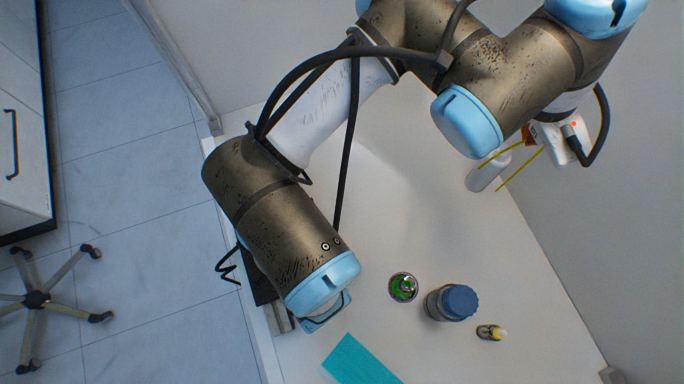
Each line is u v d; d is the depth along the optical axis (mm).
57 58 1917
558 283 738
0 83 1462
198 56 701
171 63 657
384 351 698
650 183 474
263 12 664
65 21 2006
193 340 1427
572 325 710
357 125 870
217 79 774
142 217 1605
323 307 468
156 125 1766
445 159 837
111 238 1573
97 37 1963
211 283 1502
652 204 482
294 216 295
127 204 1626
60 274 1422
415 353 696
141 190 1649
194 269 1523
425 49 270
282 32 723
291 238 286
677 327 509
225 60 735
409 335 707
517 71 243
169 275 1515
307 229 292
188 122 1770
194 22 631
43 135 1622
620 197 527
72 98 1827
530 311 720
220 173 311
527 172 719
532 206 743
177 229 1584
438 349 698
